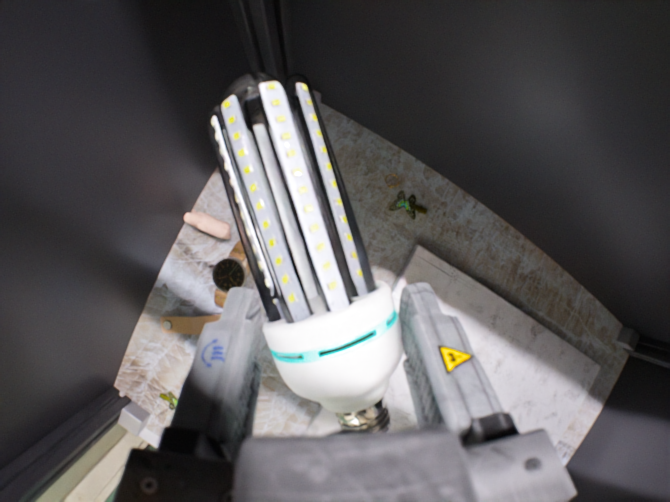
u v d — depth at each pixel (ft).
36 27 0.274
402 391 1.471
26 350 0.619
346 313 0.391
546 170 0.919
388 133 1.411
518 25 0.491
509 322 1.500
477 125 0.953
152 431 1.451
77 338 0.905
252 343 0.385
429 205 1.515
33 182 0.467
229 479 0.167
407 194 1.507
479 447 0.185
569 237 1.211
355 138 1.485
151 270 1.328
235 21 0.822
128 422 1.326
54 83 0.391
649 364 1.416
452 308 1.476
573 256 1.345
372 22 0.746
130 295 1.223
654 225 0.695
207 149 1.240
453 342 0.323
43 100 0.388
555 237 1.310
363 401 0.435
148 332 1.442
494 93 0.755
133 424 1.328
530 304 1.566
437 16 0.605
